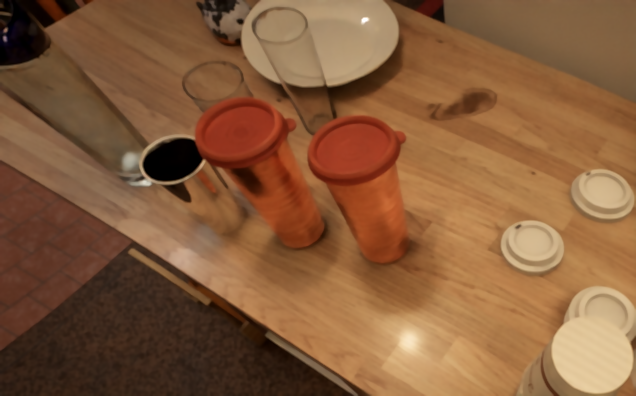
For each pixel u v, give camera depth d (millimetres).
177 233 506
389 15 593
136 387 1401
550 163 540
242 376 1414
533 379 298
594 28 554
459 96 583
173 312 1495
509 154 544
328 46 599
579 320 259
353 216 395
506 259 482
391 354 452
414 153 545
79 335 1464
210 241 501
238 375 1416
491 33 639
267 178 376
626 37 543
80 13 625
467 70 602
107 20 624
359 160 344
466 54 615
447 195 520
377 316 466
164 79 593
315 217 470
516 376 445
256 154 344
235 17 595
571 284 480
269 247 497
